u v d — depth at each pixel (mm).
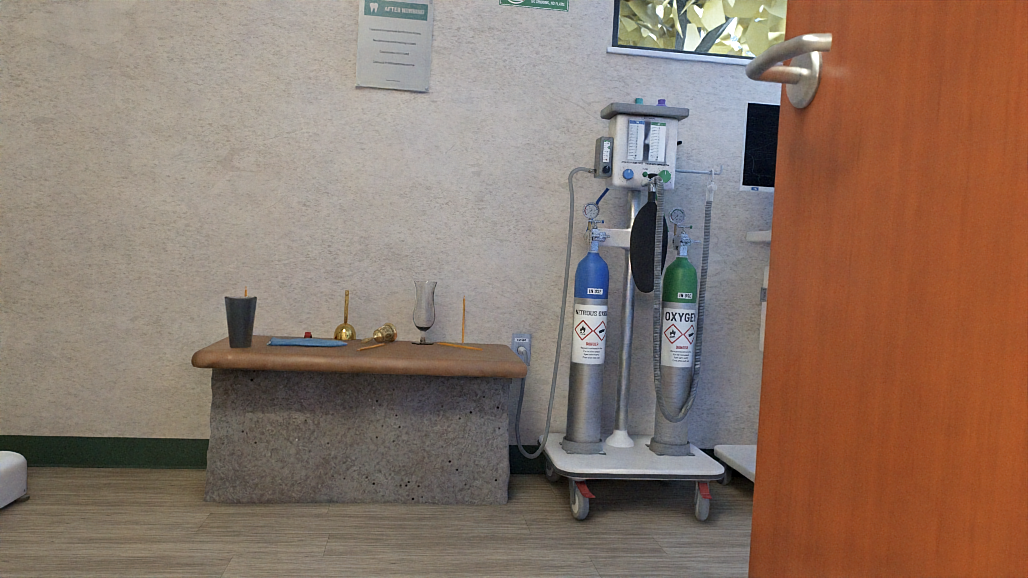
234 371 2240
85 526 2002
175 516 2108
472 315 2660
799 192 790
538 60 2647
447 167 2624
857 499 656
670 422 2434
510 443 2701
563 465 2248
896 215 620
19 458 2170
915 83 603
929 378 568
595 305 2377
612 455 2391
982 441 511
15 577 1689
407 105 2595
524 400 2700
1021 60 493
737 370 2801
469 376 2218
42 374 2482
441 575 1819
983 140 524
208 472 2240
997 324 502
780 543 794
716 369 2790
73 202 2469
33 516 2053
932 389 564
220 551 1889
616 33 2770
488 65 2625
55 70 2442
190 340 2539
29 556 1801
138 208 2496
